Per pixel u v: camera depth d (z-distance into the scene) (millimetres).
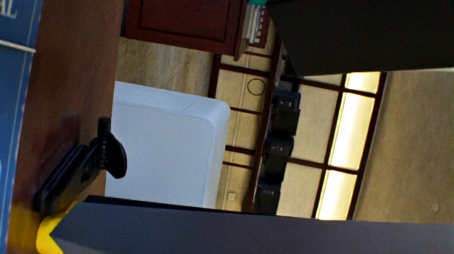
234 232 52
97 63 526
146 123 1749
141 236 59
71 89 474
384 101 7713
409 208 6501
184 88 6256
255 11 3589
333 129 8056
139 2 3432
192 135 1738
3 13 281
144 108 1741
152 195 1790
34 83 399
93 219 66
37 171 434
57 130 460
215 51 3454
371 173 7889
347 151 11007
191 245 54
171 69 5390
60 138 470
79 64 480
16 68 309
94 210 68
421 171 6312
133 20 3470
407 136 6820
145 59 4371
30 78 390
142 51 4238
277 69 7372
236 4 3352
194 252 53
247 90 8098
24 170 409
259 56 7353
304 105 8040
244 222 53
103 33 525
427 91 6386
